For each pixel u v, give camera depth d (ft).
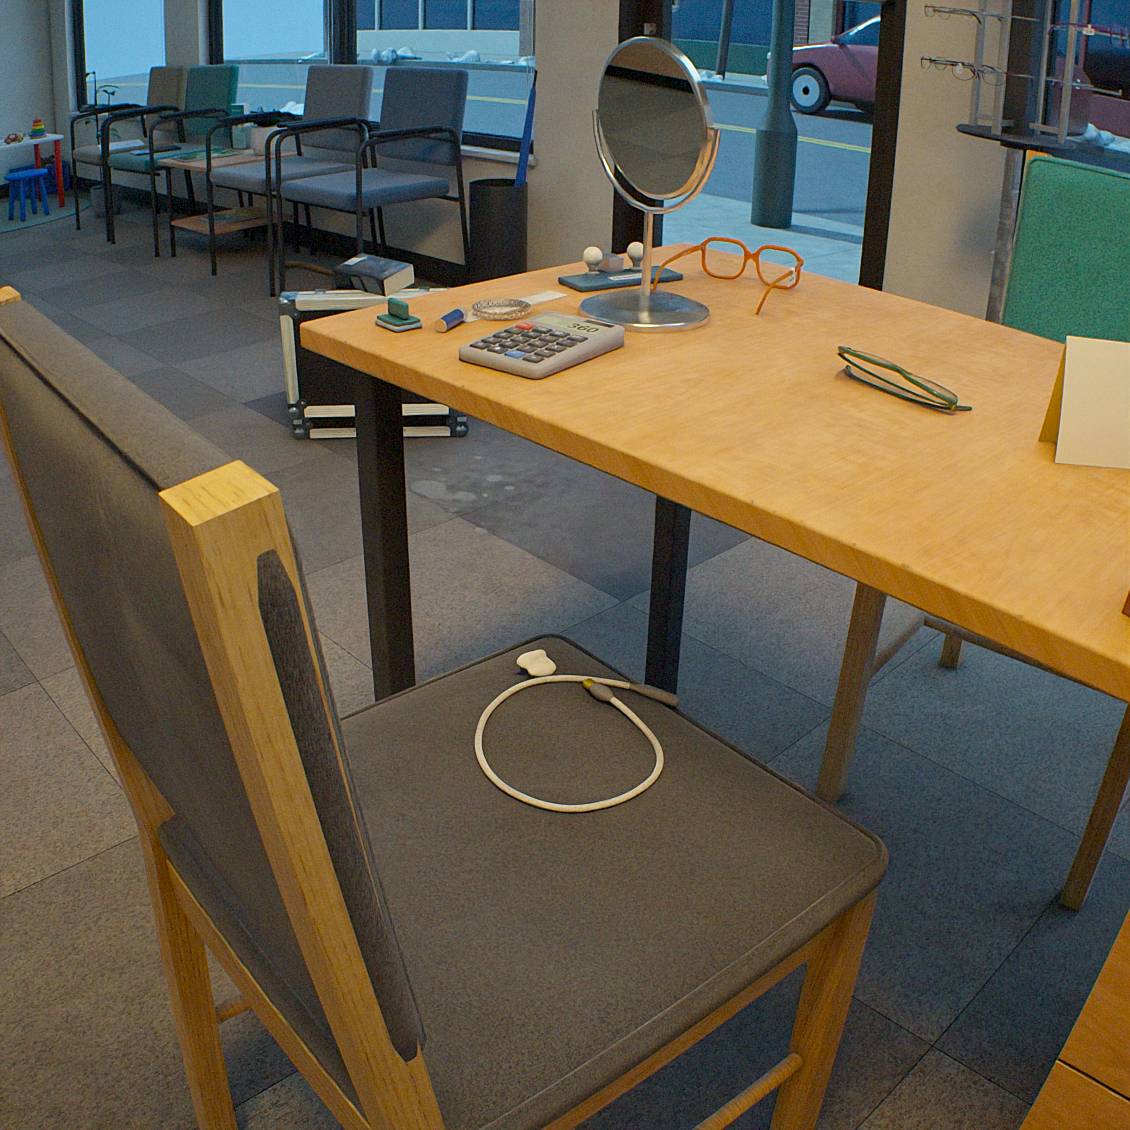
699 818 2.912
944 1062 3.924
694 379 3.339
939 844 5.076
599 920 2.588
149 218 18.995
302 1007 2.333
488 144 12.976
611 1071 2.252
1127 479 2.776
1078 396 2.796
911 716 6.011
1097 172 4.892
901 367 3.253
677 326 3.769
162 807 2.845
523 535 7.874
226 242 16.752
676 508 5.378
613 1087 2.442
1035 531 2.476
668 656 5.790
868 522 2.495
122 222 18.792
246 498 1.242
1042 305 5.236
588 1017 2.311
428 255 14.185
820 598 7.163
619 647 6.612
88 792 5.255
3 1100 3.565
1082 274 5.068
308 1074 2.441
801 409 3.136
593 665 3.550
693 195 3.575
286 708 1.378
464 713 3.289
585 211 11.924
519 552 7.648
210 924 2.714
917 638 6.739
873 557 2.374
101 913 4.528
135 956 4.325
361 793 2.948
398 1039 1.784
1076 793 5.377
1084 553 2.382
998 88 6.642
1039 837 5.089
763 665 6.461
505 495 8.456
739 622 6.885
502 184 12.330
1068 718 5.971
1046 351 3.805
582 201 11.906
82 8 21.095
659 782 3.044
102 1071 3.766
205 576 1.235
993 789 5.432
